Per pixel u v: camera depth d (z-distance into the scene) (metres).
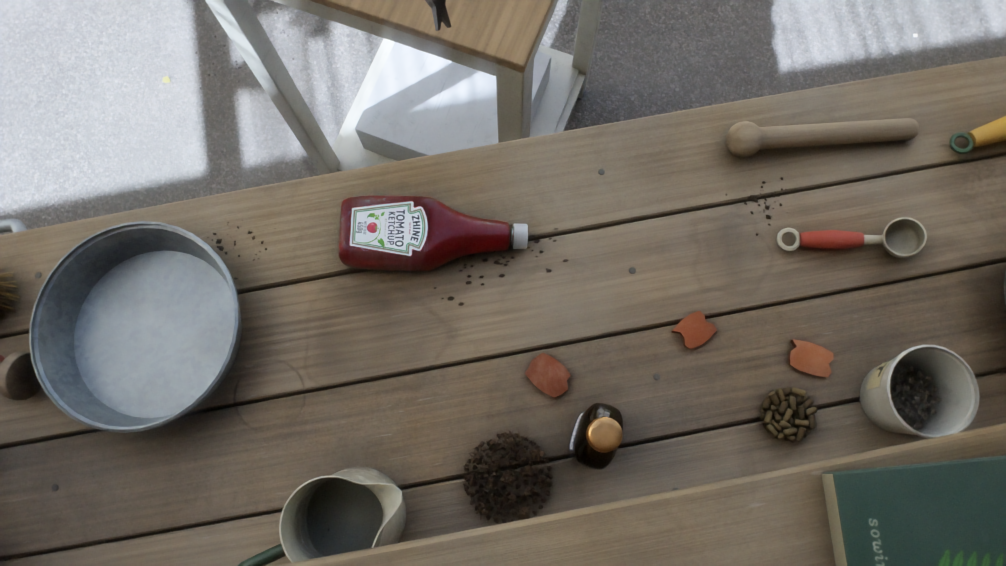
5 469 0.802
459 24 0.879
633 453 0.795
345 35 1.870
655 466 0.792
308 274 0.844
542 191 0.861
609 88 1.825
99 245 0.810
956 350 0.813
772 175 0.861
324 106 1.828
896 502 0.437
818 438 0.795
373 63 1.699
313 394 0.815
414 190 0.864
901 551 0.431
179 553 0.780
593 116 1.810
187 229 0.859
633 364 0.816
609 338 0.823
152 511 0.790
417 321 0.830
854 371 0.810
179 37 1.878
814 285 0.832
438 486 0.791
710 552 0.450
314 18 1.882
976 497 0.436
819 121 0.875
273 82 1.219
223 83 1.847
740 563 0.448
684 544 0.451
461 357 0.821
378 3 0.887
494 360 0.819
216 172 1.795
